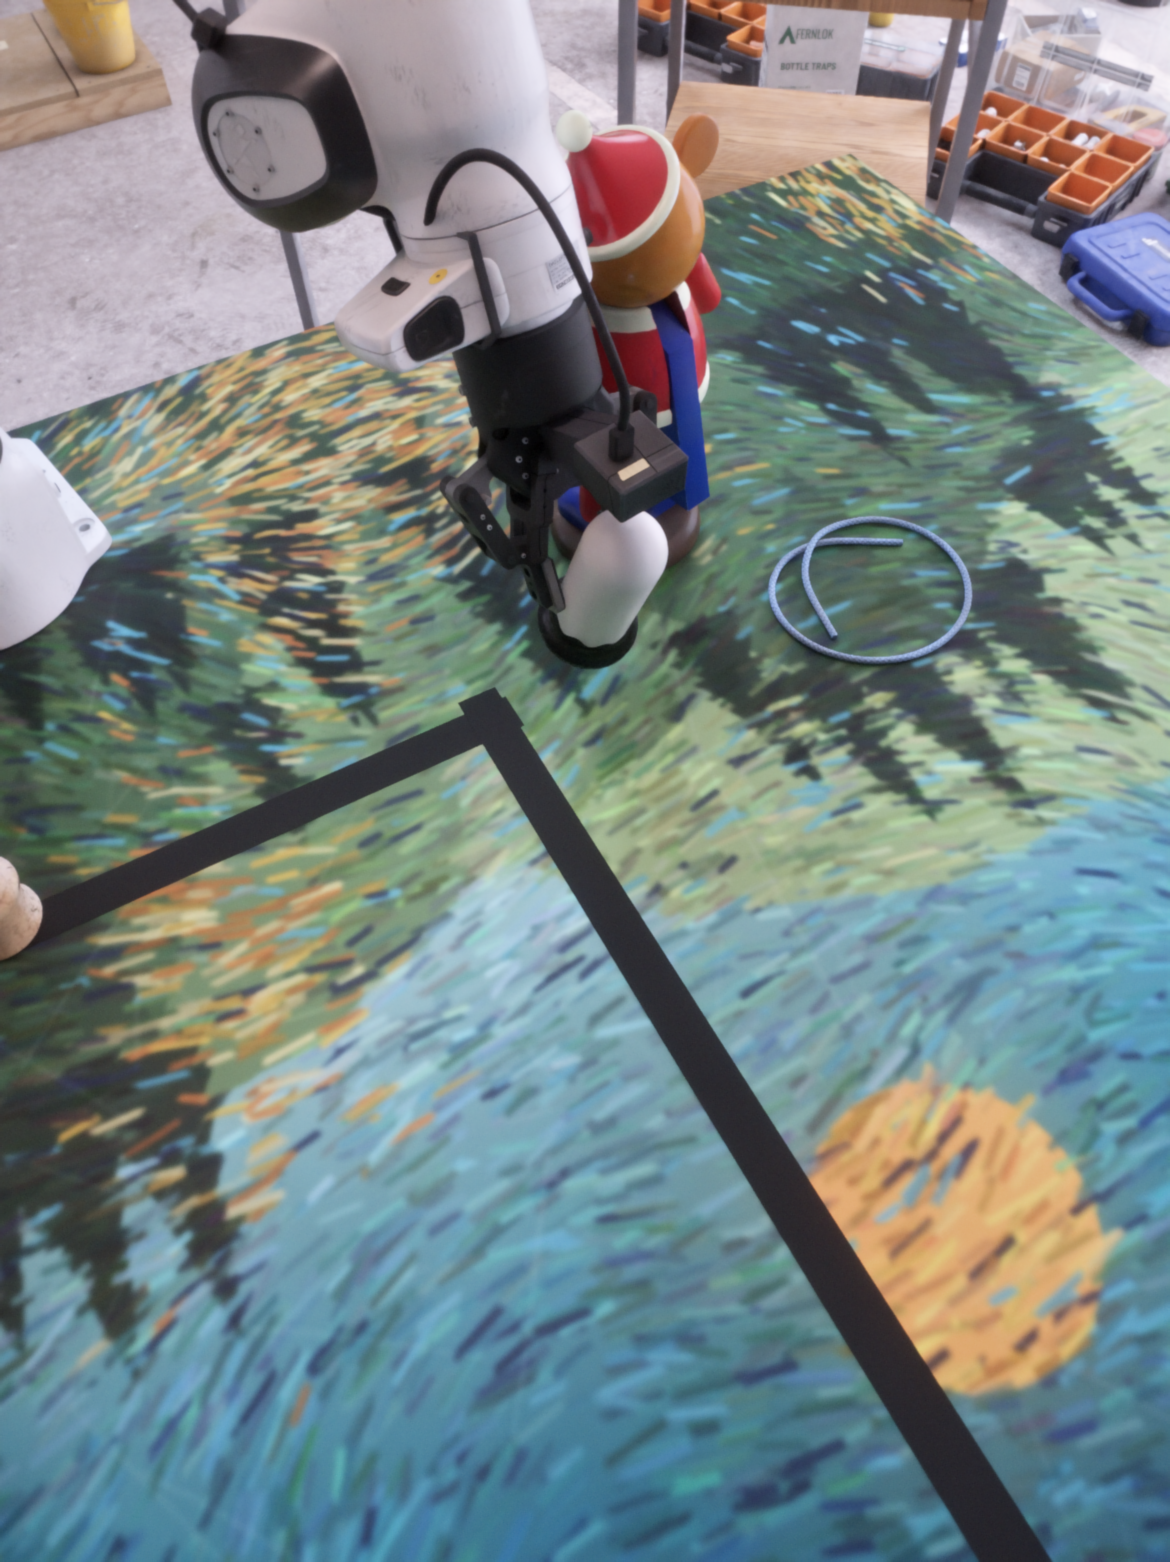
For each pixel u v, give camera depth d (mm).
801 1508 480
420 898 651
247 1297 533
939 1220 546
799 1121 575
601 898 648
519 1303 529
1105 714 715
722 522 819
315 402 906
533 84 487
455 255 517
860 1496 482
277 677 746
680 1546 474
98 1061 600
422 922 643
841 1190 555
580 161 570
